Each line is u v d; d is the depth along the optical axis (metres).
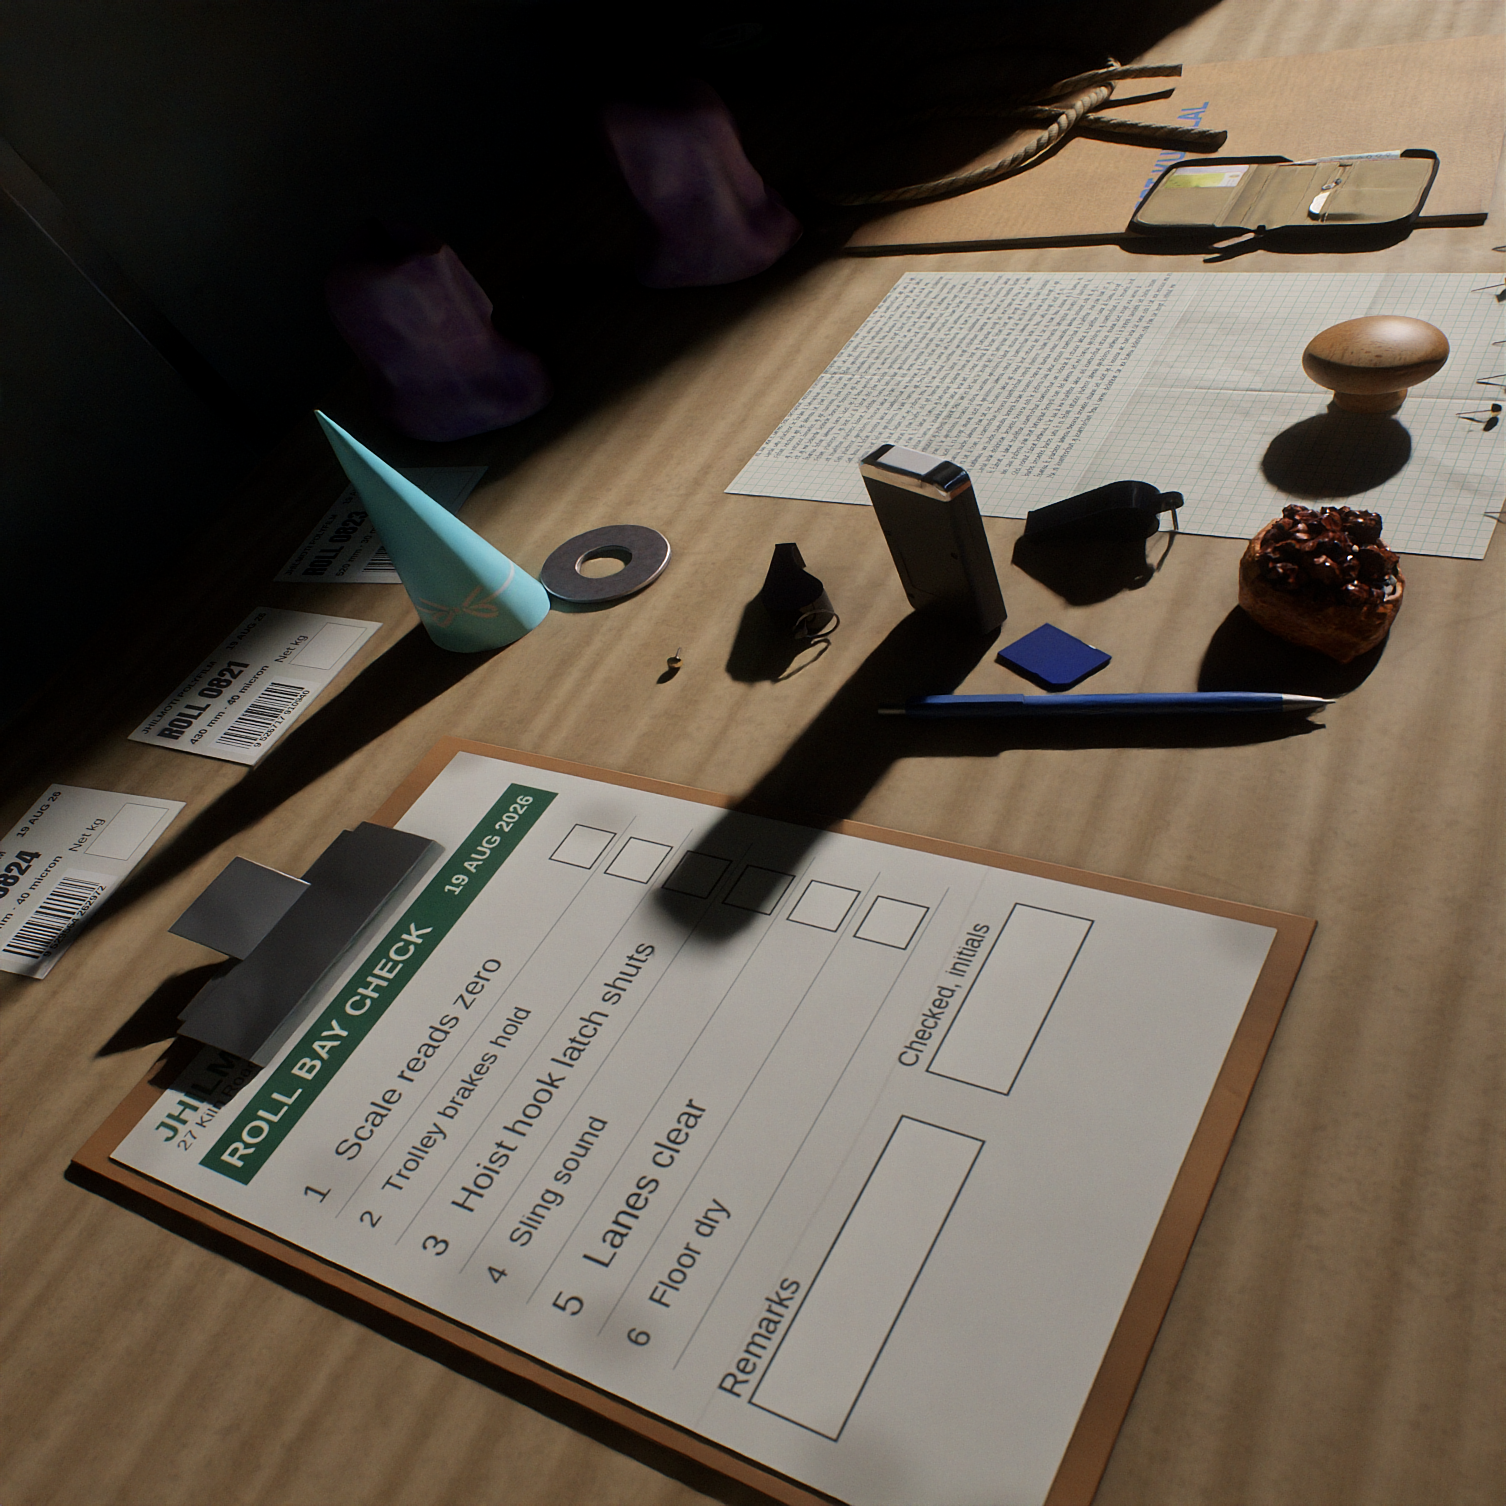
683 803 0.473
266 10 0.816
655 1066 0.403
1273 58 0.740
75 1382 0.385
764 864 0.445
